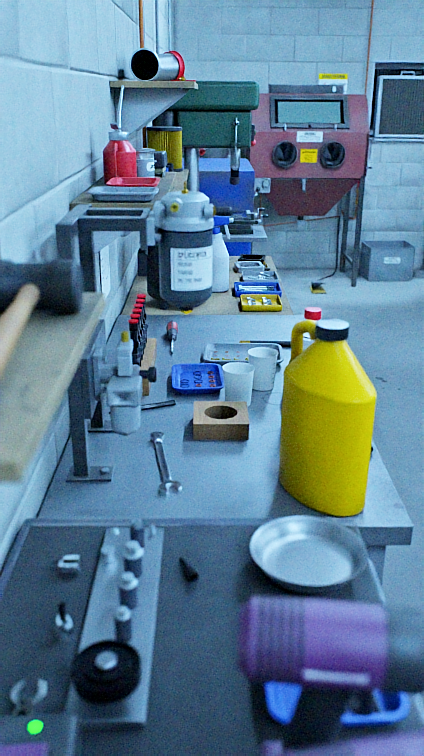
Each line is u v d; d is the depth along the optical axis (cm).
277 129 560.4
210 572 93.1
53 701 73.2
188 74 604.0
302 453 114.5
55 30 129.2
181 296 120.7
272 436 141.3
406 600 232.5
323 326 109.6
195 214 116.5
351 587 90.5
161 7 431.2
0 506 95.3
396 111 618.3
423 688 49.5
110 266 203.7
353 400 106.6
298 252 663.6
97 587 88.5
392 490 122.4
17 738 63.2
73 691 73.1
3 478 48.4
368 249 622.4
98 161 182.4
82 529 102.0
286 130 560.3
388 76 606.8
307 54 599.4
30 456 51.2
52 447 127.7
